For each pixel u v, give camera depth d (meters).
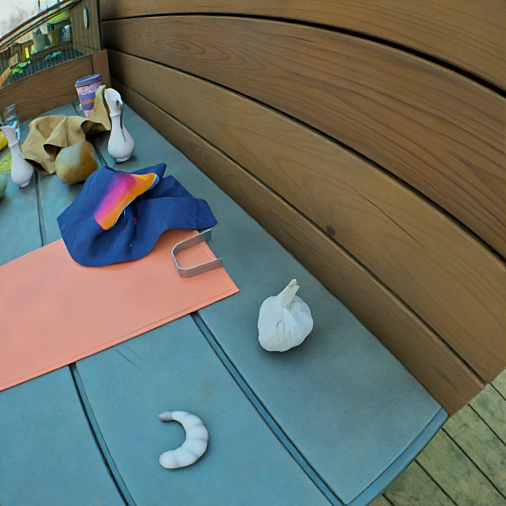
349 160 0.392
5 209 0.504
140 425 0.265
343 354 0.323
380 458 0.242
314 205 0.489
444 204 0.296
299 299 0.328
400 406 0.277
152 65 0.823
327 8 0.303
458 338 0.331
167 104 0.833
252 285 0.387
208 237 0.437
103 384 0.291
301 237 0.551
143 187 0.432
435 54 0.229
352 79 0.330
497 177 0.228
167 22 0.643
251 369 0.312
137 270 0.398
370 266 0.432
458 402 0.352
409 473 0.721
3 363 0.288
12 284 0.373
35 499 0.193
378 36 0.272
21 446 0.228
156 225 0.416
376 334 0.470
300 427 0.269
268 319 0.307
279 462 0.246
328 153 0.419
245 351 0.326
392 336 0.439
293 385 0.299
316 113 0.405
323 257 0.519
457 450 0.744
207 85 0.613
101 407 0.273
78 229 0.425
